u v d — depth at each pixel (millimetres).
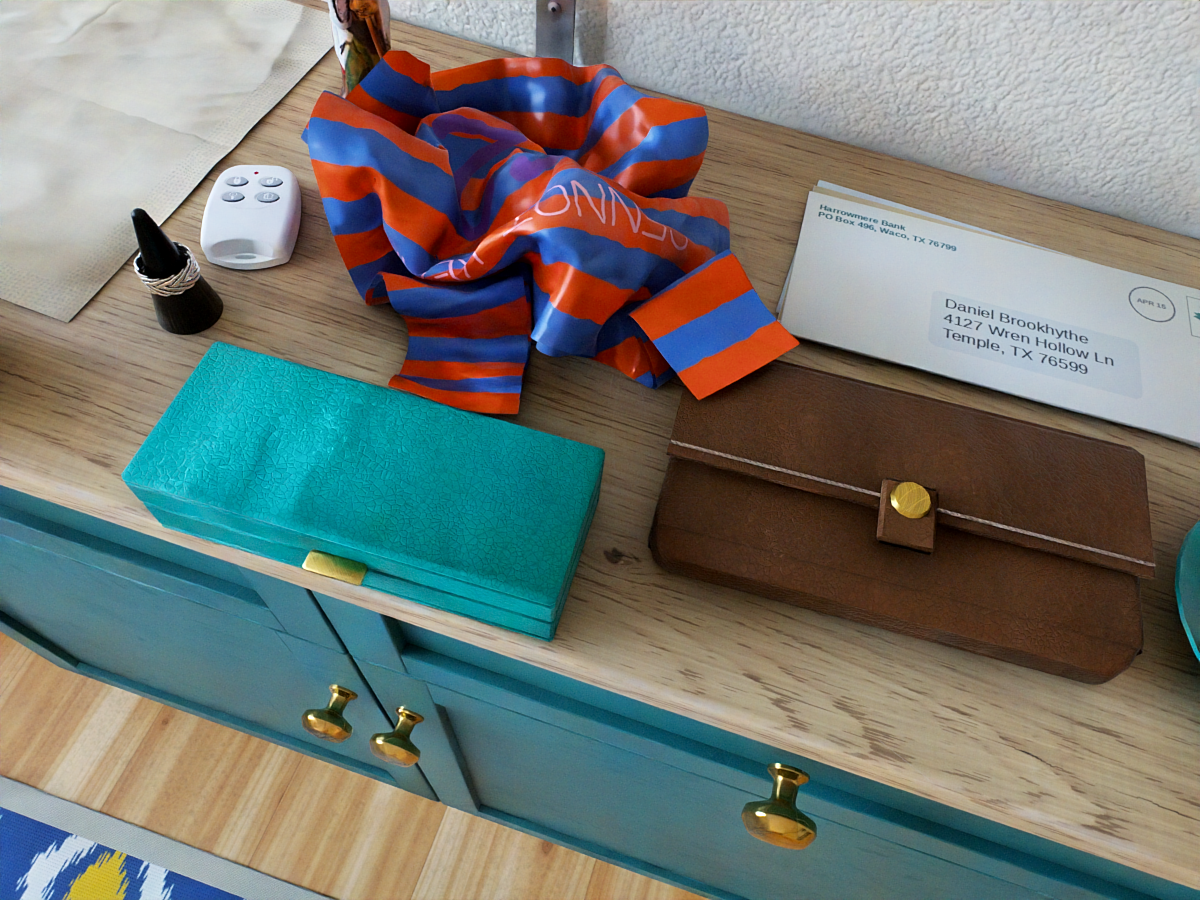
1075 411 395
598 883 988
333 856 978
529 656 324
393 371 378
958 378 398
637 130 413
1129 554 321
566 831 860
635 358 383
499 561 290
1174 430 393
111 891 936
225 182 413
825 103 489
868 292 422
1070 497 332
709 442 333
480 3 504
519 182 372
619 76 442
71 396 357
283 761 1027
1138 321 428
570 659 317
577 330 350
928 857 447
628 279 364
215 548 333
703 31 476
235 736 1038
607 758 486
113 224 408
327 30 504
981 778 306
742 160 476
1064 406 395
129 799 991
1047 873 408
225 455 302
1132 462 343
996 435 345
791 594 320
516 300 374
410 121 400
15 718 1026
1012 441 344
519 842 1003
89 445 346
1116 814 304
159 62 475
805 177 473
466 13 512
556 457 314
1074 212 478
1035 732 317
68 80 460
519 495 304
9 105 444
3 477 342
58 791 989
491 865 988
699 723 399
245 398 315
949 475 333
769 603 335
